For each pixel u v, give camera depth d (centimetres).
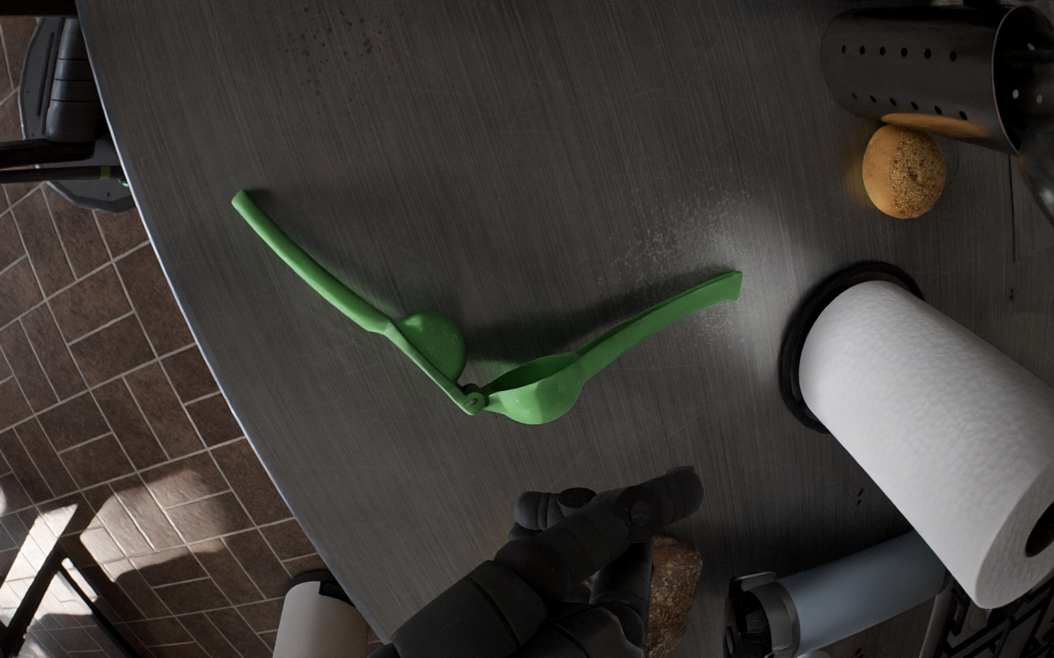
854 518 54.6
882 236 43.2
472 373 43.7
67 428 138.6
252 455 147.7
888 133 38.1
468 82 36.2
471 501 47.9
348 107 35.9
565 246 41.0
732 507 51.4
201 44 32.8
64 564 156.8
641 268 42.2
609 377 45.1
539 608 15.2
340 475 45.8
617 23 35.7
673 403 46.5
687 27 36.1
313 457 45.0
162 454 144.9
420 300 41.3
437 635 14.0
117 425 140.1
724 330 44.7
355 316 37.7
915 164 37.5
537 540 16.5
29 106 85.1
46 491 145.5
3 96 102.2
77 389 134.8
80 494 147.0
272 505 154.1
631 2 35.2
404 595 51.3
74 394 135.2
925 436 30.7
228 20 32.5
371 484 46.4
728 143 39.4
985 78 22.2
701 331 44.5
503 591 15.1
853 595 48.8
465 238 40.0
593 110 37.7
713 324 44.4
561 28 35.5
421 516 48.0
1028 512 23.6
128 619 168.0
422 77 35.8
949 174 41.8
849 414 38.6
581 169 39.1
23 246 118.1
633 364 44.9
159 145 34.8
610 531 17.1
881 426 34.8
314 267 37.0
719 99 38.2
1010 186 42.8
